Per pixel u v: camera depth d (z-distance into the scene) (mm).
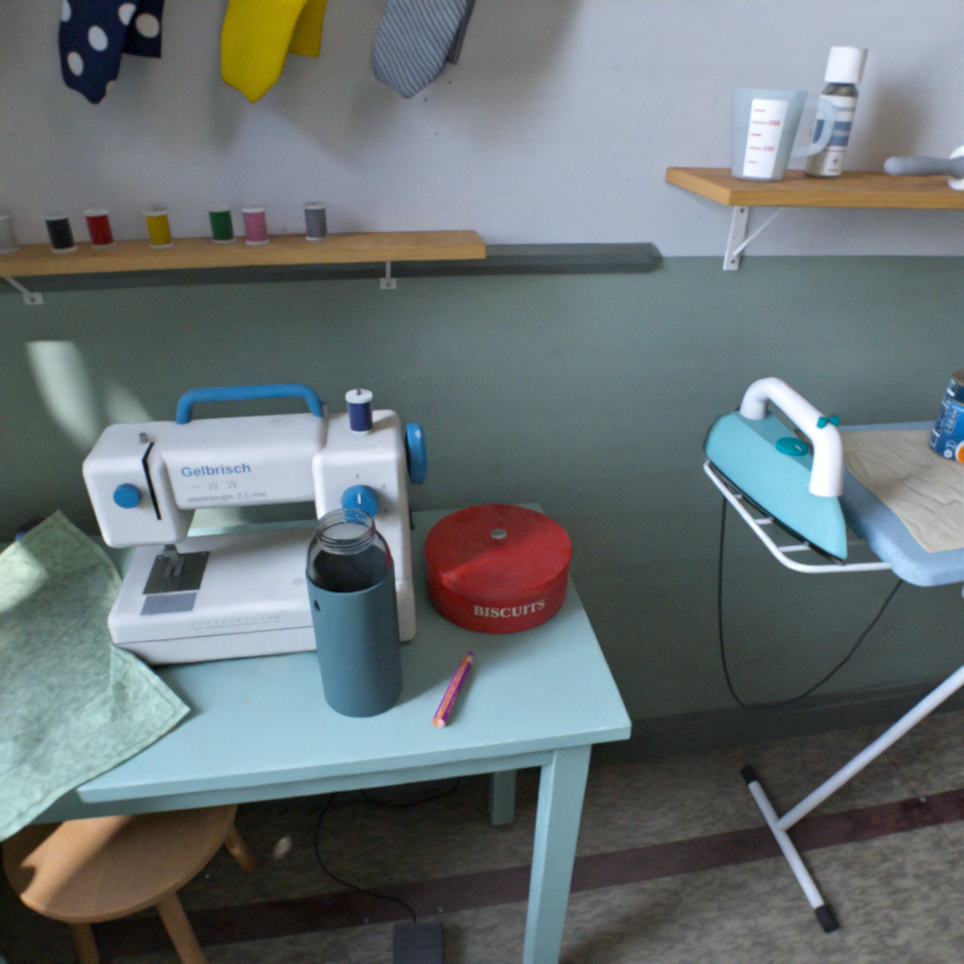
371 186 890
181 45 776
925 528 851
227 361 978
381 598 685
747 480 930
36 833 939
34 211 838
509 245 956
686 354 1092
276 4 701
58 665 801
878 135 959
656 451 1178
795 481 861
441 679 805
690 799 1513
